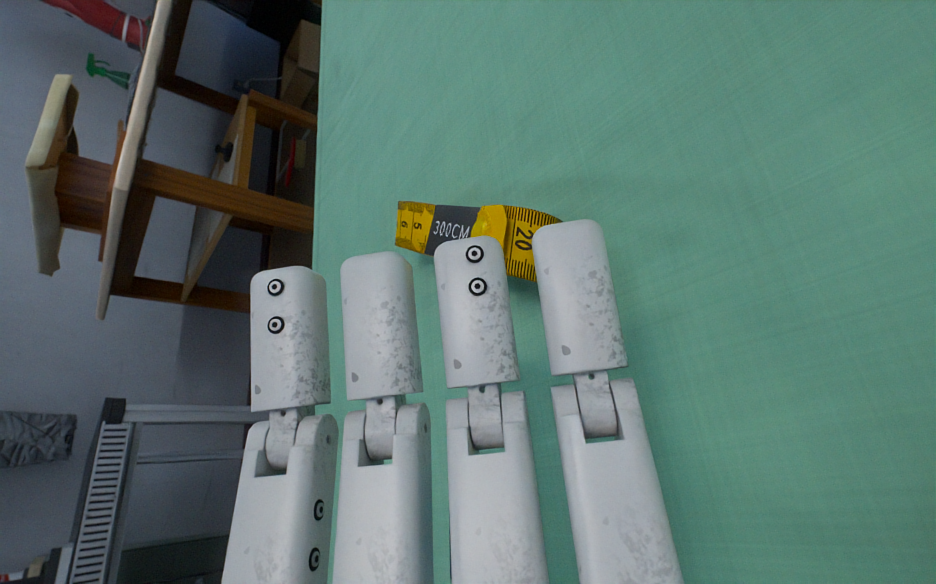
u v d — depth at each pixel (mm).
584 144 155
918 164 87
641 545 67
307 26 1984
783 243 103
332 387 286
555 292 83
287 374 87
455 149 220
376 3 342
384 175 279
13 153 2184
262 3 1932
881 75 94
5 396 1891
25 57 2352
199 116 2849
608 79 152
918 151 88
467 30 230
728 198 114
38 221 1306
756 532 98
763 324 104
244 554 76
